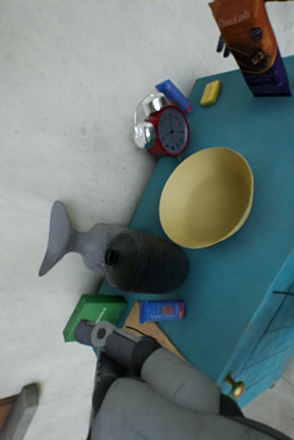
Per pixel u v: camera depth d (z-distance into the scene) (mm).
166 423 92
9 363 614
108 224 498
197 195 467
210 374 354
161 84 492
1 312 543
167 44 527
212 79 534
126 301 555
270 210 351
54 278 593
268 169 371
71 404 846
